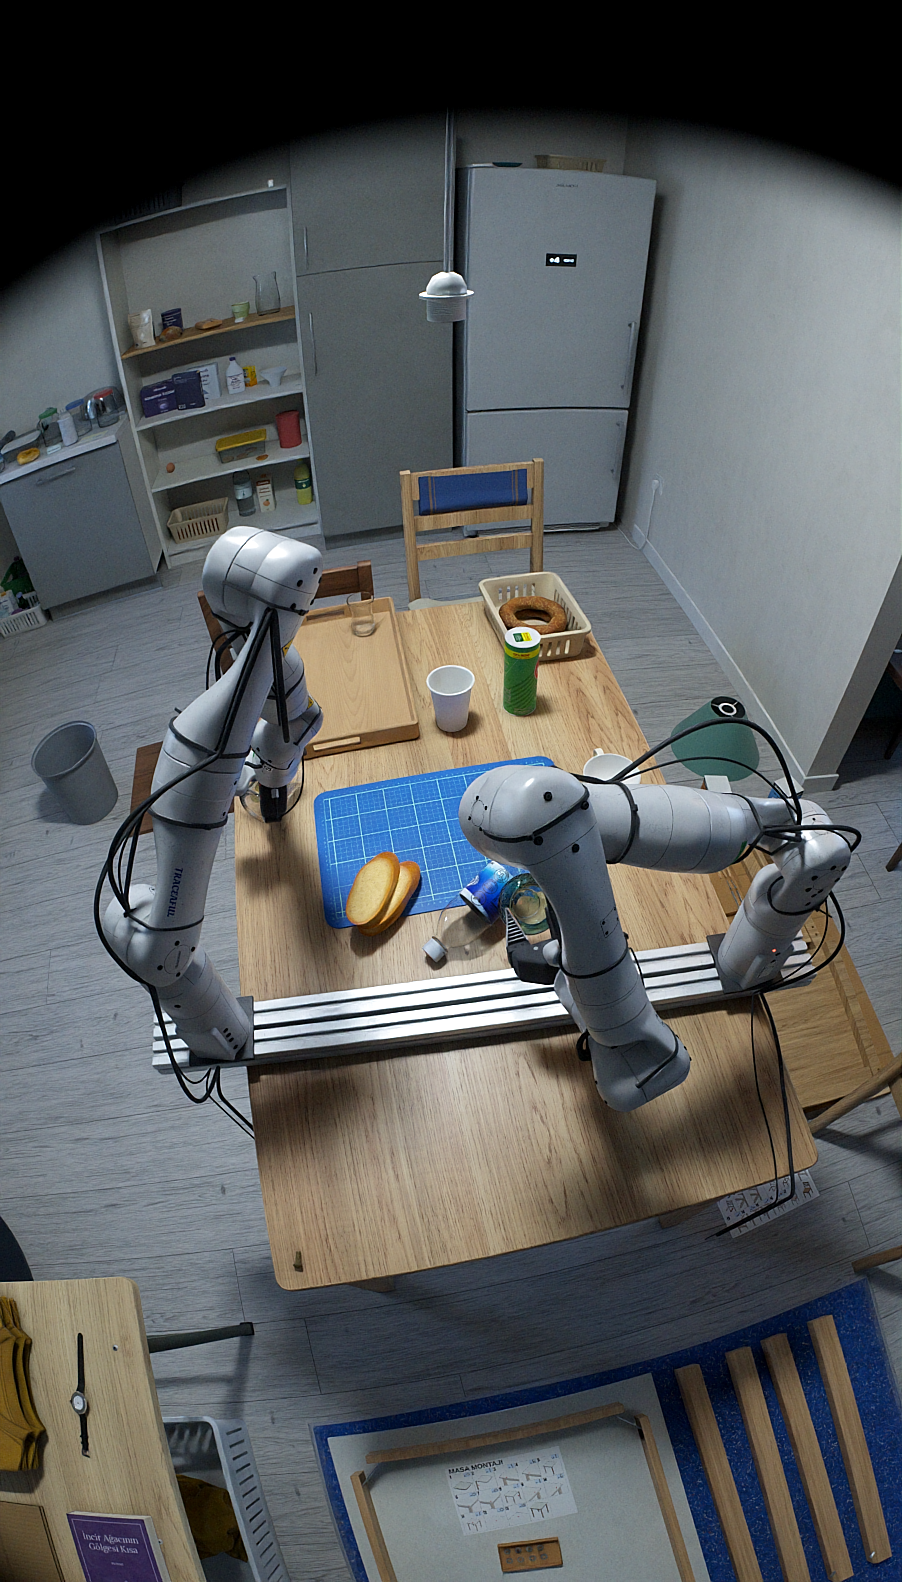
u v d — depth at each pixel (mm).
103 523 2467
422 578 2942
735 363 1911
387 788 1339
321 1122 1028
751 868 2192
